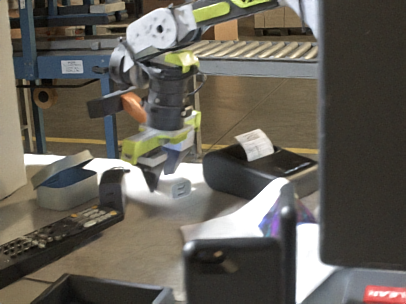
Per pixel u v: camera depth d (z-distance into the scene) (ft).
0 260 2.298
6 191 3.150
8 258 2.316
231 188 3.079
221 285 1.446
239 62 10.201
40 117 14.095
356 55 1.325
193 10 2.752
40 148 14.255
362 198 1.404
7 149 3.148
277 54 10.279
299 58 9.875
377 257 1.429
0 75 3.063
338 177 1.410
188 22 2.793
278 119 16.427
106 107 3.042
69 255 2.524
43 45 11.990
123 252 2.536
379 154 1.366
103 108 3.023
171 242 2.612
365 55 1.319
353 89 1.347
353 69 1.336
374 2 1.283
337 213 1.433
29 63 11.166
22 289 2.259
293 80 21.744
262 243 1.431
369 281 1.933
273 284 1.443
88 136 15.696
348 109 1.362
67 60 11.104
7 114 3.136
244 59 10.161
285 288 1.676
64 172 3.260
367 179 1.389
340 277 2.243
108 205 2.830
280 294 1.460
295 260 1.649
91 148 14.612
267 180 2.903
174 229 2.742
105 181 2.829
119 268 2.397
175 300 2.145
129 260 2.463
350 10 1.304
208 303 1.459
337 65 1.344
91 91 21.621
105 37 12.359
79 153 3.113
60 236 2.501
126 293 2.017
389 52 1.301
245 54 10.343
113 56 3.059
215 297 1.455
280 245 1.440
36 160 3.880
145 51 3.040
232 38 30.580
